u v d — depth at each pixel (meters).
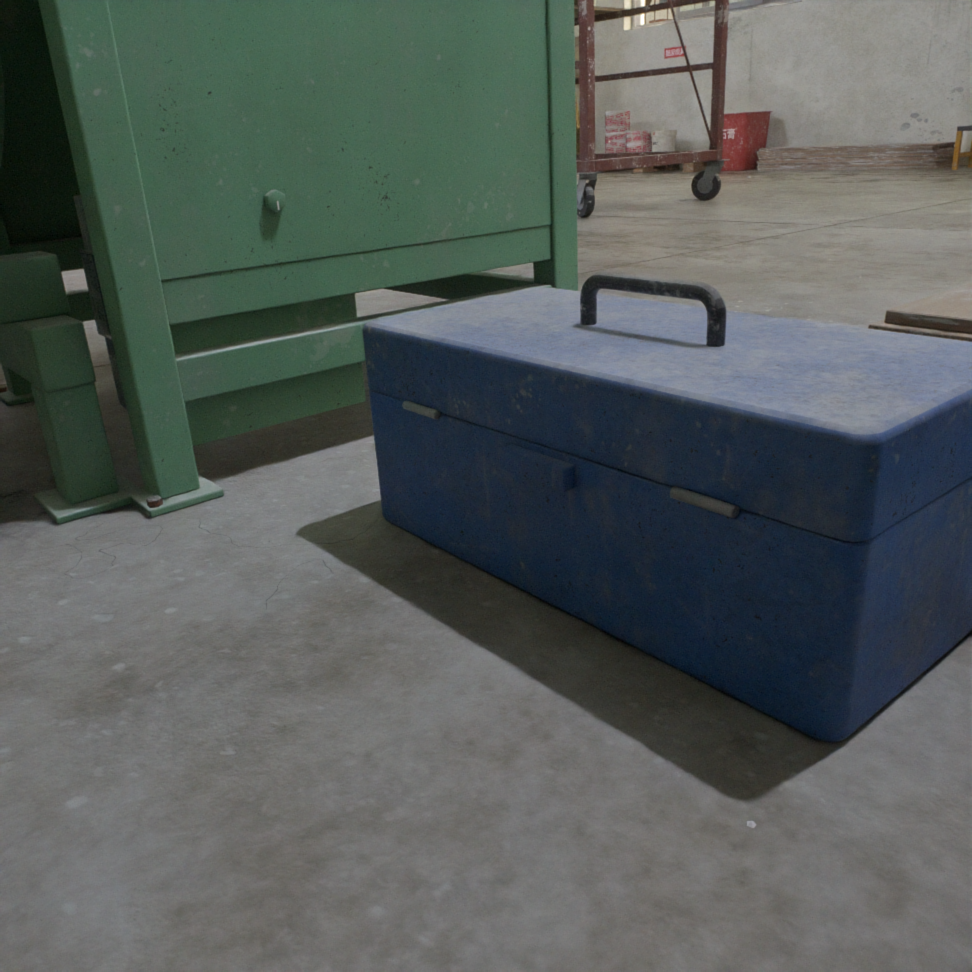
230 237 0.769
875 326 0.752
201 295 0.767
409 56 0.838
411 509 0.692
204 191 0.745
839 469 0.391
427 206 0.894
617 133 6.545
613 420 0.491
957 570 0.484
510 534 0.598
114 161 0.690
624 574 0.520
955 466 0.443
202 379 0.787
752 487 0.430
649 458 0.478
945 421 0.421
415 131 0.863
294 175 0.793
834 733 0.439
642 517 0.495
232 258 0.775
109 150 0.685
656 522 0.488
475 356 0.573
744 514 0.439
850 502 0.392
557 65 0.951
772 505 0.424
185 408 0.810
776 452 0.414
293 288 0.822
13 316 0.750
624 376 0.486
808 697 0.440
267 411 0.866
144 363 0.745
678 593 0.490
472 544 0.638
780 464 0.414
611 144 6.587
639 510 0.495
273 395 0.865
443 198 0.904
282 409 0.876
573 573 0.557
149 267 0.727
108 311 0.744
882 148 5.059
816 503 0.405
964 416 0.434
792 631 0.436
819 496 0.403
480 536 0.627
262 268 0.797
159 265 0.736
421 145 0.871
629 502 0.500
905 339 0.531
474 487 0.616
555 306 0.692
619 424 0.489
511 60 0.915
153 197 0.719
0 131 0.860
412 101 0.852
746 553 0.445
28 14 1.093
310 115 0.788
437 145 0.883
